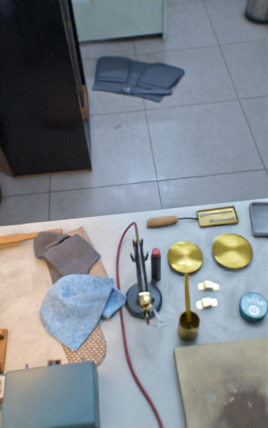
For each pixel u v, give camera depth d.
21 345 0.888
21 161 2.261
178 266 0.958
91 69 2.938
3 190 2.324
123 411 0.803
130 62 2.953
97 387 0.798
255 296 0.894
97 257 0.988
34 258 1.011
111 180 2.326
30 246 1.032
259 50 2.953
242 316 0.896
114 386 0.829
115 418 0.797
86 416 0.730
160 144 2.472
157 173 2.339
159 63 2.926
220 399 0.779
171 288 0.945
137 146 2.473
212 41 3.051
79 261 0.986
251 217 1.029
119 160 2.413
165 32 3.034
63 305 0.892
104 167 2.387
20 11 1.617
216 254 0.972
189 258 0.969
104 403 0.813
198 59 2.937
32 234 1.021
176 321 0.899
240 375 0.801
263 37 3.039
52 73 1.840
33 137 2.129
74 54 2.380
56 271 0.985
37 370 0.779
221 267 0.970
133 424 0.789
